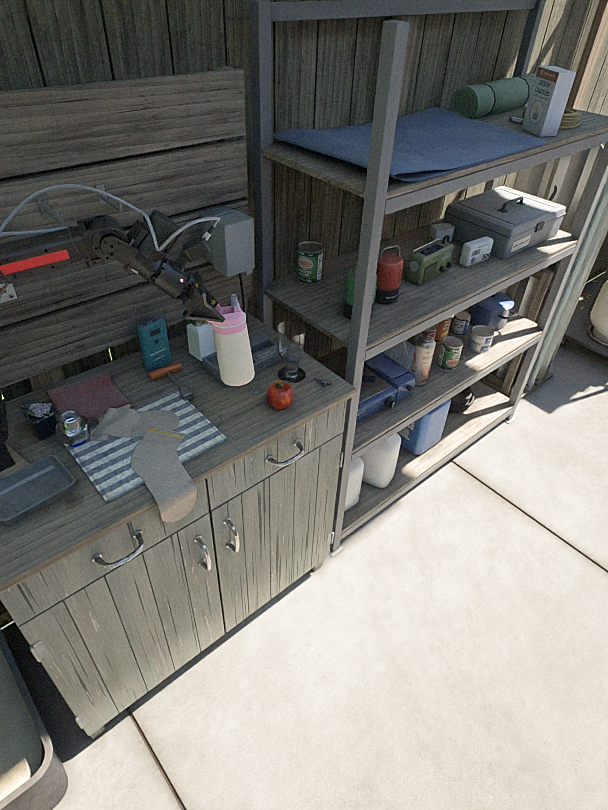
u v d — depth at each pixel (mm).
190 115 1177
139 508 1074
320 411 1331
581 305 3499
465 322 2164
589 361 3016
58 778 1352
